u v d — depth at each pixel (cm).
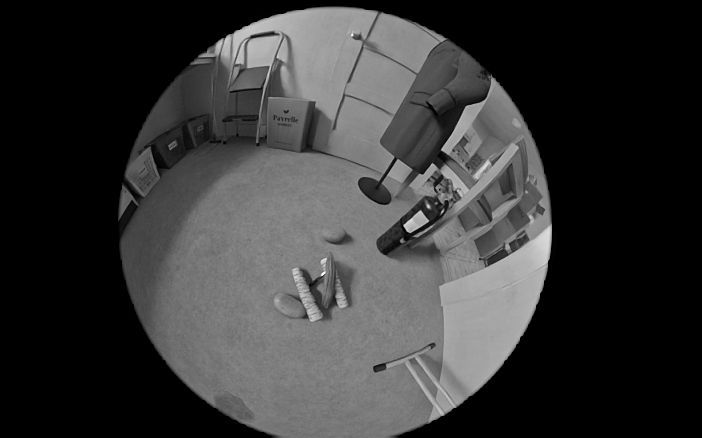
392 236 45.2
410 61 21.9
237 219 41.0
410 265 54.4
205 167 48.6
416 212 34.3
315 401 13.1
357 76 40.1
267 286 32.9
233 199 44.9
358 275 44.4
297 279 34.5
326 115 64.9
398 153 43.8
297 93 56.7
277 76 42.2
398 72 31.8
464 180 30.9
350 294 39.5
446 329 35.3
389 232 47.3
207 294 22.9
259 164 62.8
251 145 73.8
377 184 76.8
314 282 36.8
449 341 29.2
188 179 39.6
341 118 66.9
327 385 18.3
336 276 38.1
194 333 12.9
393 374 22.5
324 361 23.9
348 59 30.0
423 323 37.8
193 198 36.4
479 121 121.5
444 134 28.6
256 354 19.3
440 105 18.2
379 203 73.4
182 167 41.2
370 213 65.7
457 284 40.8
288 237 44.6
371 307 38.4
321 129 74.1
